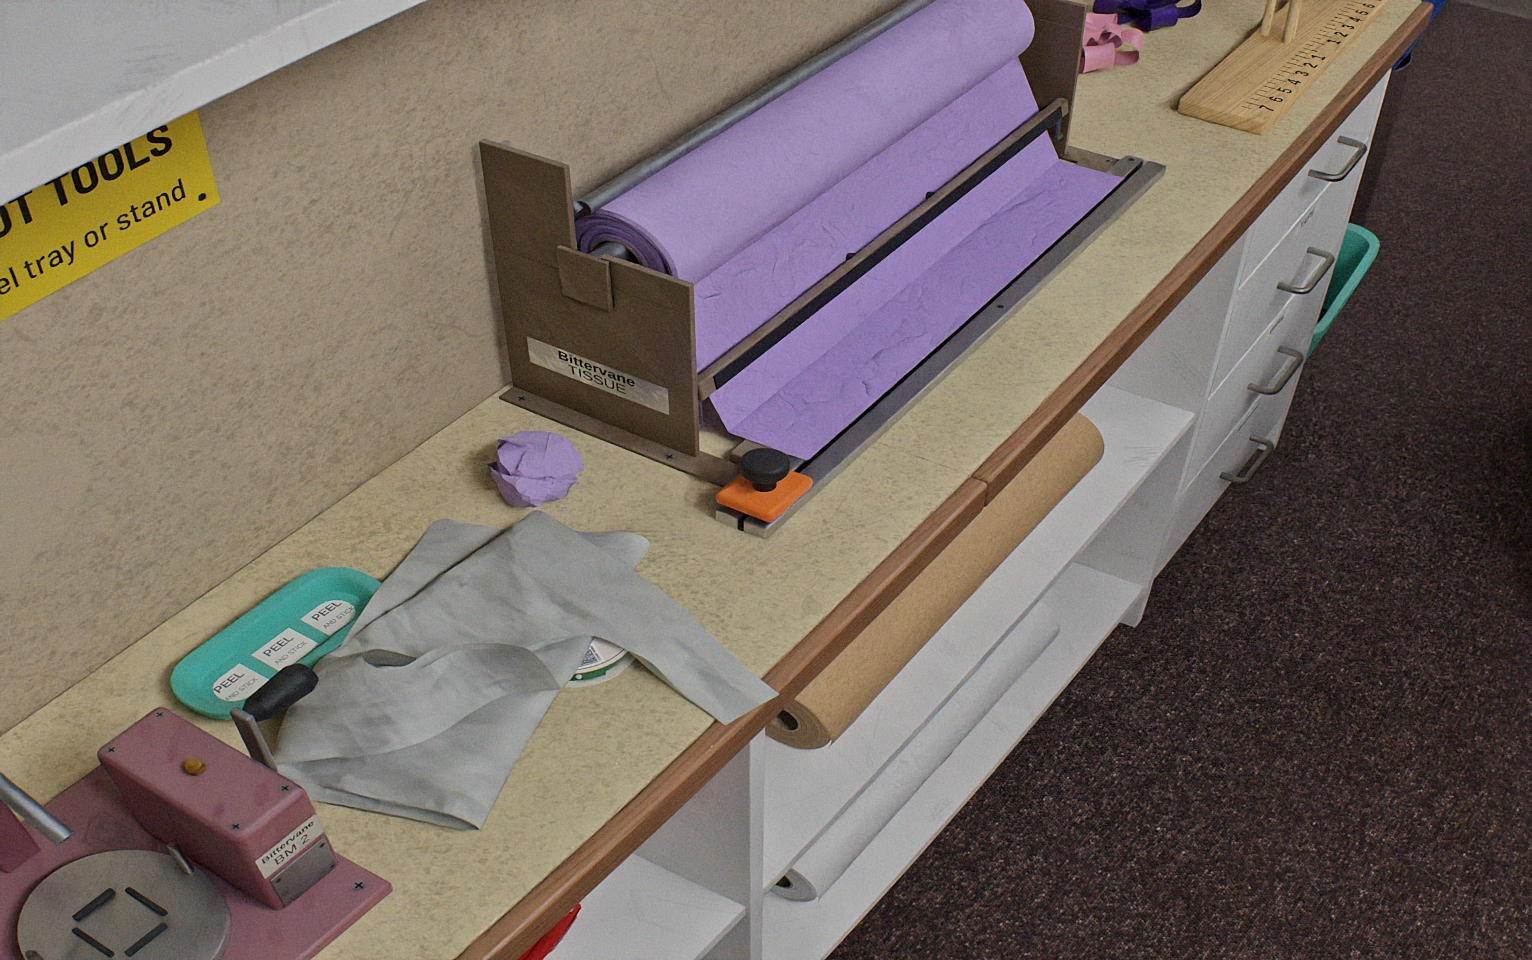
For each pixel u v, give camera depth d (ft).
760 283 4.125
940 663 5.100
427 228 3.738
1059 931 5.716
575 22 3.861
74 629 3.291
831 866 5.427
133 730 2.818
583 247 3.898
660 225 3.767
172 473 3.366
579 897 2.999
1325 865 5.923
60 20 1.990
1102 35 5.772
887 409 4.105
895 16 4.556
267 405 3.532
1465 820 6.068
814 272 4.276
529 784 3.151
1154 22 5.928
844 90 4.281
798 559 3.709
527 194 3.721
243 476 3.559
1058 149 5.214
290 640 3.459
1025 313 4.514
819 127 4.160
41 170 1.751
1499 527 7.555
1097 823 6.158
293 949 2.751
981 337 4.362
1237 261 5.633
